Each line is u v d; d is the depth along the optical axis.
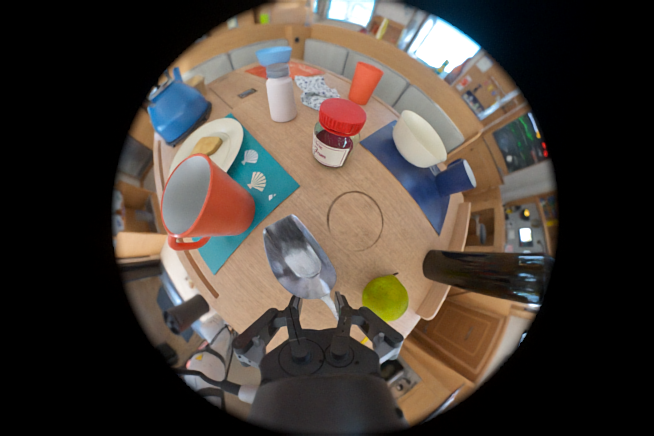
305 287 0.138
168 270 0.455
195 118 0.110
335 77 0.259
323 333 0.068
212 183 0.059
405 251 0.194
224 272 0.123
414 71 0.328
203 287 0.106
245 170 0.150
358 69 0.147
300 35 0.294
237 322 0.110
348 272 0.166
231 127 0.140
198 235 0.061
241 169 0.148
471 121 0.312
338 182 0.185
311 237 0.118
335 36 0.304
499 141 0.528
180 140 0.108
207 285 0.112
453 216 0.257
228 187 0.081
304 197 0.170
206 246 0.117
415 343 0.653
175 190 0.055
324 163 0.168
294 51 0.424
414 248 0.200
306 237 0.130
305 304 0.144
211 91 0.149
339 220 0.176
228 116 0.152
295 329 0.064
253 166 0.154
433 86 0.334
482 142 0.697
